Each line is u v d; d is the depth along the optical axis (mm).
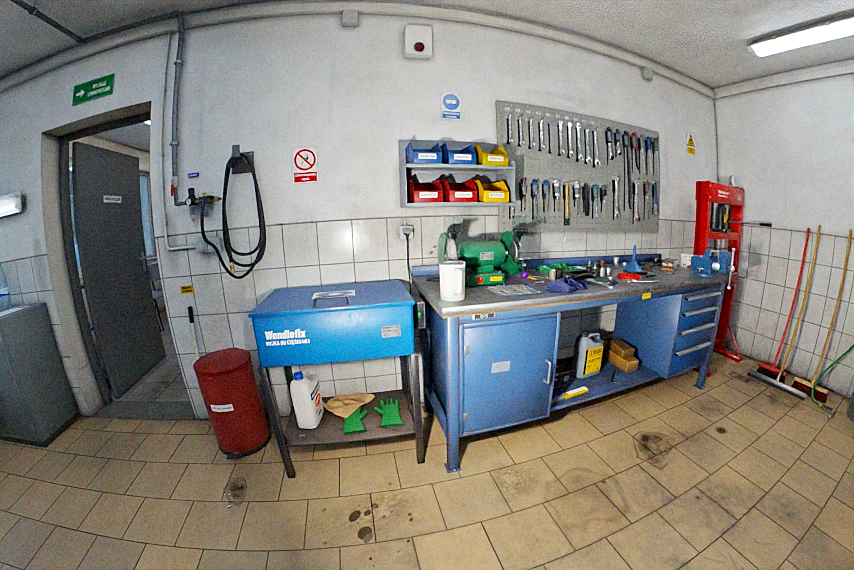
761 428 1351
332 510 1205
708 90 2199
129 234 2168
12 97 932
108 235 1870
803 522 684
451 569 934
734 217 2195
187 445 1494
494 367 1405
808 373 1649
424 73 1693
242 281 1686
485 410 1444
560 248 2136
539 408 1526
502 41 1750
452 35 1675
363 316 1304
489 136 1865
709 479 1131
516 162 1917
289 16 1425
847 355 1321
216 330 1696
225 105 1460
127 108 1305
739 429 1407
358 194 1757
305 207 1700
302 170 1649
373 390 2015
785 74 1510
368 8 1488
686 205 2395
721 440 1367
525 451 1583
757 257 2149
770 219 1981
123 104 1268
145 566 713
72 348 1461
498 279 1597
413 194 1597
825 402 1306
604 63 1943
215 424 1430
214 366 1403
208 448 1504
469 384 1392
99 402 1647
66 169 1371
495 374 1414
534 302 1334
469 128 1827
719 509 947
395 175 1785
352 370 1953
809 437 1122
